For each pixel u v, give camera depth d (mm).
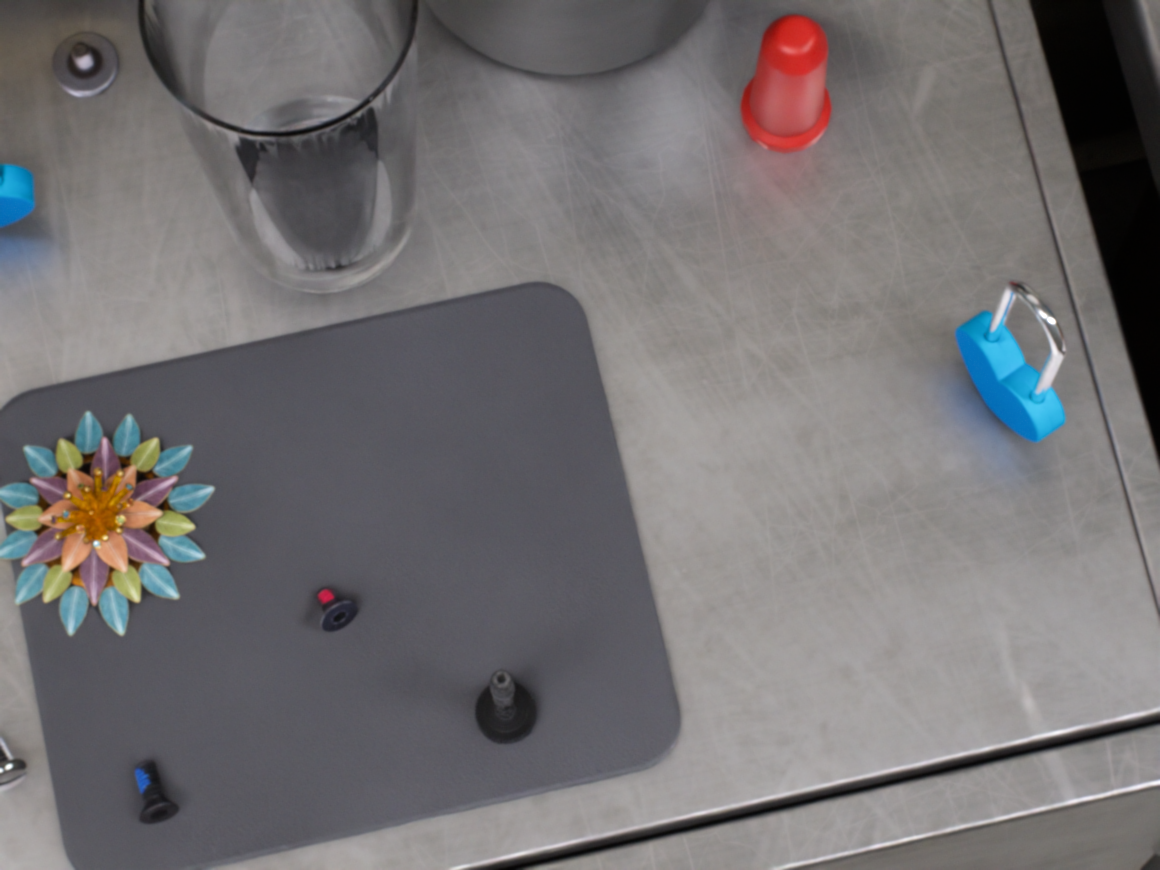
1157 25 1032
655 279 1009
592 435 993
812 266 1010
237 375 998
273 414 995
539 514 987
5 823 964
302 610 979
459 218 1015
